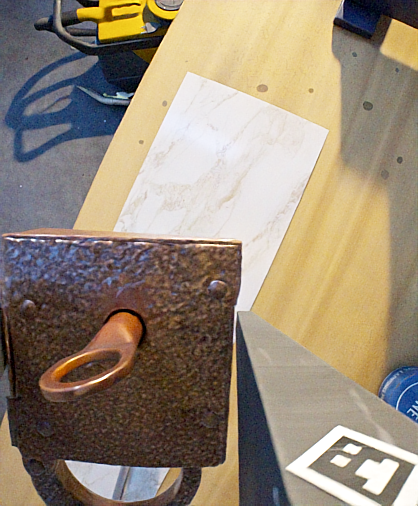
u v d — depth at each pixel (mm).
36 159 1280
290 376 59
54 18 840
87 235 106
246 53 321
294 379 58
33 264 106
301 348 75
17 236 106
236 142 322
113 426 110
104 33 906
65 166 1269
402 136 309
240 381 91
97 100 1257
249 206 322
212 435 111
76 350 108
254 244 322
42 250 106
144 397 109
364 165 313
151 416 110
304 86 317
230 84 323
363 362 314
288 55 317
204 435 111
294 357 69
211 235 325
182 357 108
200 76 324
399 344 311
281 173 319
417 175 308
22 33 1284
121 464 112
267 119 319
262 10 319
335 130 315
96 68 1256
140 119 331
